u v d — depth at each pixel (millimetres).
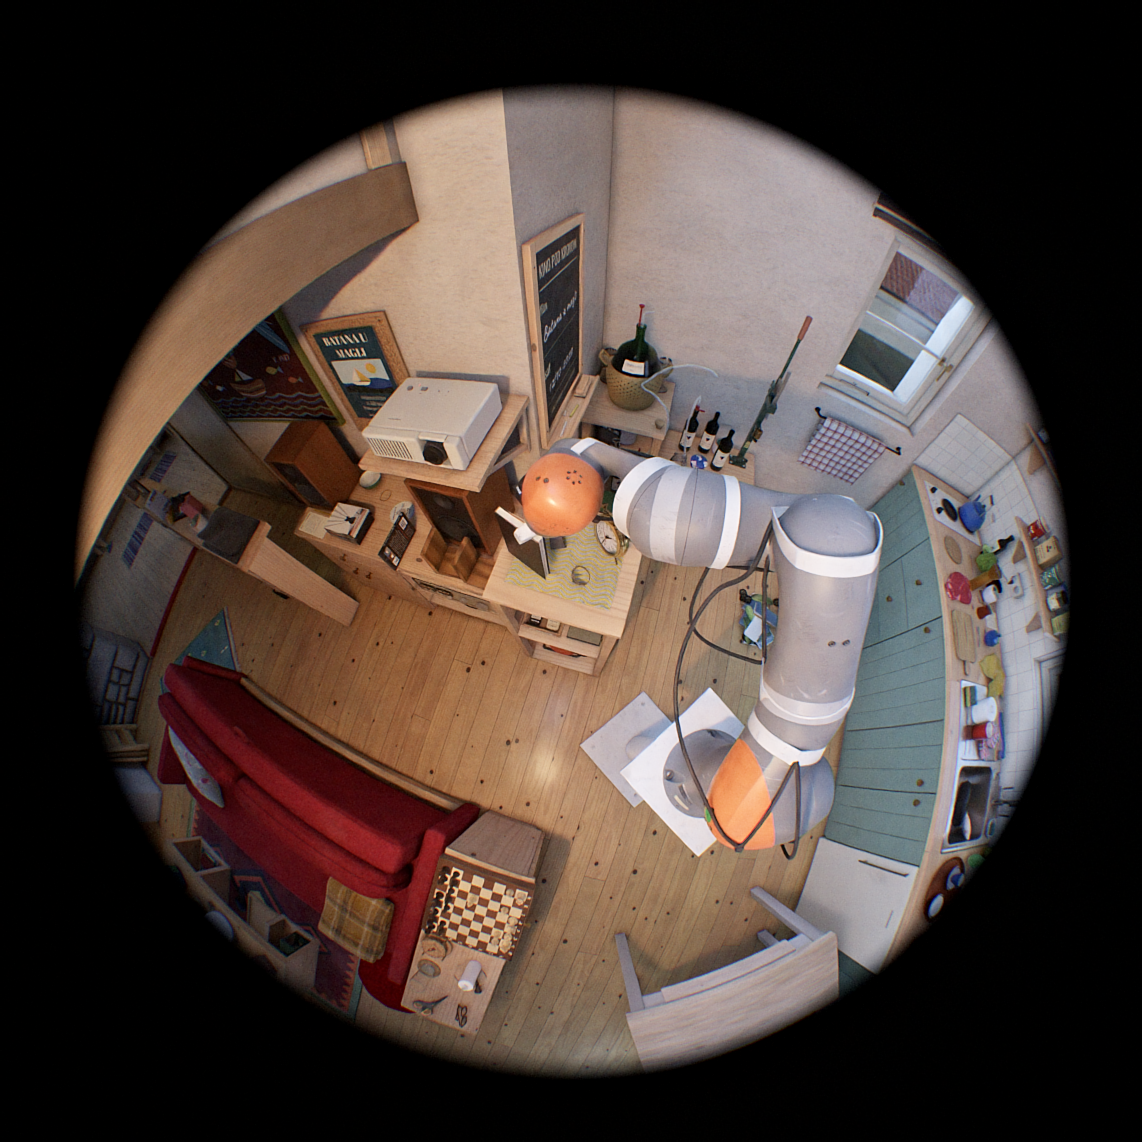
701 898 1397
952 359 882
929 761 938
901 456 1468
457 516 1119
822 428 1524
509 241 535
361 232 386
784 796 389
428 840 1074
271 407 1226
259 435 1527
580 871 1495
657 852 1528
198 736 996
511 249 553
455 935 807
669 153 661
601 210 883
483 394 808
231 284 233
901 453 1452
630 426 1575
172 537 2307
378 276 635
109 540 2393
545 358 920
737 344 1385
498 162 361
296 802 951
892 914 671
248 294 269
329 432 1193
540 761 1738
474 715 1832
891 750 1212
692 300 1262
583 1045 938
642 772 817
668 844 1544
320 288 660
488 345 819
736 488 406
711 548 416
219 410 1307
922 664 1191
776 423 1710
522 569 1045
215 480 2566
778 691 399
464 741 1775
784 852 426
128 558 2230
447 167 368
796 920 948
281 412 1253
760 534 421
